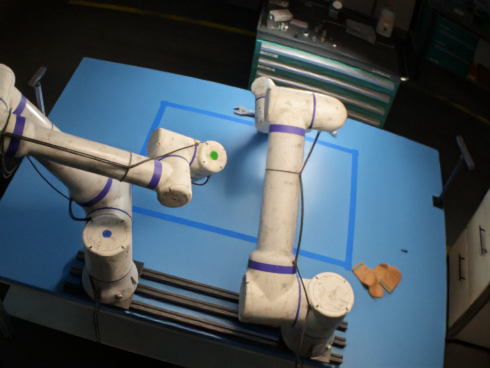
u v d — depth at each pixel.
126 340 2.439
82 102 2.545
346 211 2.213
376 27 2.587
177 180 1.565
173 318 1.934
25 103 1.532
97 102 2.543
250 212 2.207
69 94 2.577
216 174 2.310
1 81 1.455
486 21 2.960
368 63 2.405
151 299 2.007
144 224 2.177
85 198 1.801
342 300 1.639
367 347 1.892
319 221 2.185
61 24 4.058
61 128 2.455
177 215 2.199
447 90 3.792
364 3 4.040
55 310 2.516
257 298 1.663
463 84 3.878
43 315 2.503
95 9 4.169
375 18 4.120
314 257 2.096
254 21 4.098
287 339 1.849
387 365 1.851
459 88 3.834
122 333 2.457
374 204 2.235
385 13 2.453
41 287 2.033
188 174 1.607
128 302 1.960
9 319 2.562
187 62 3.781
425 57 3.563
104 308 2.006
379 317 1.955
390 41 2.565
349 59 2.436
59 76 3.705
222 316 1.960
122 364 2.624
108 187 1.814
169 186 1.558
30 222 2.185
